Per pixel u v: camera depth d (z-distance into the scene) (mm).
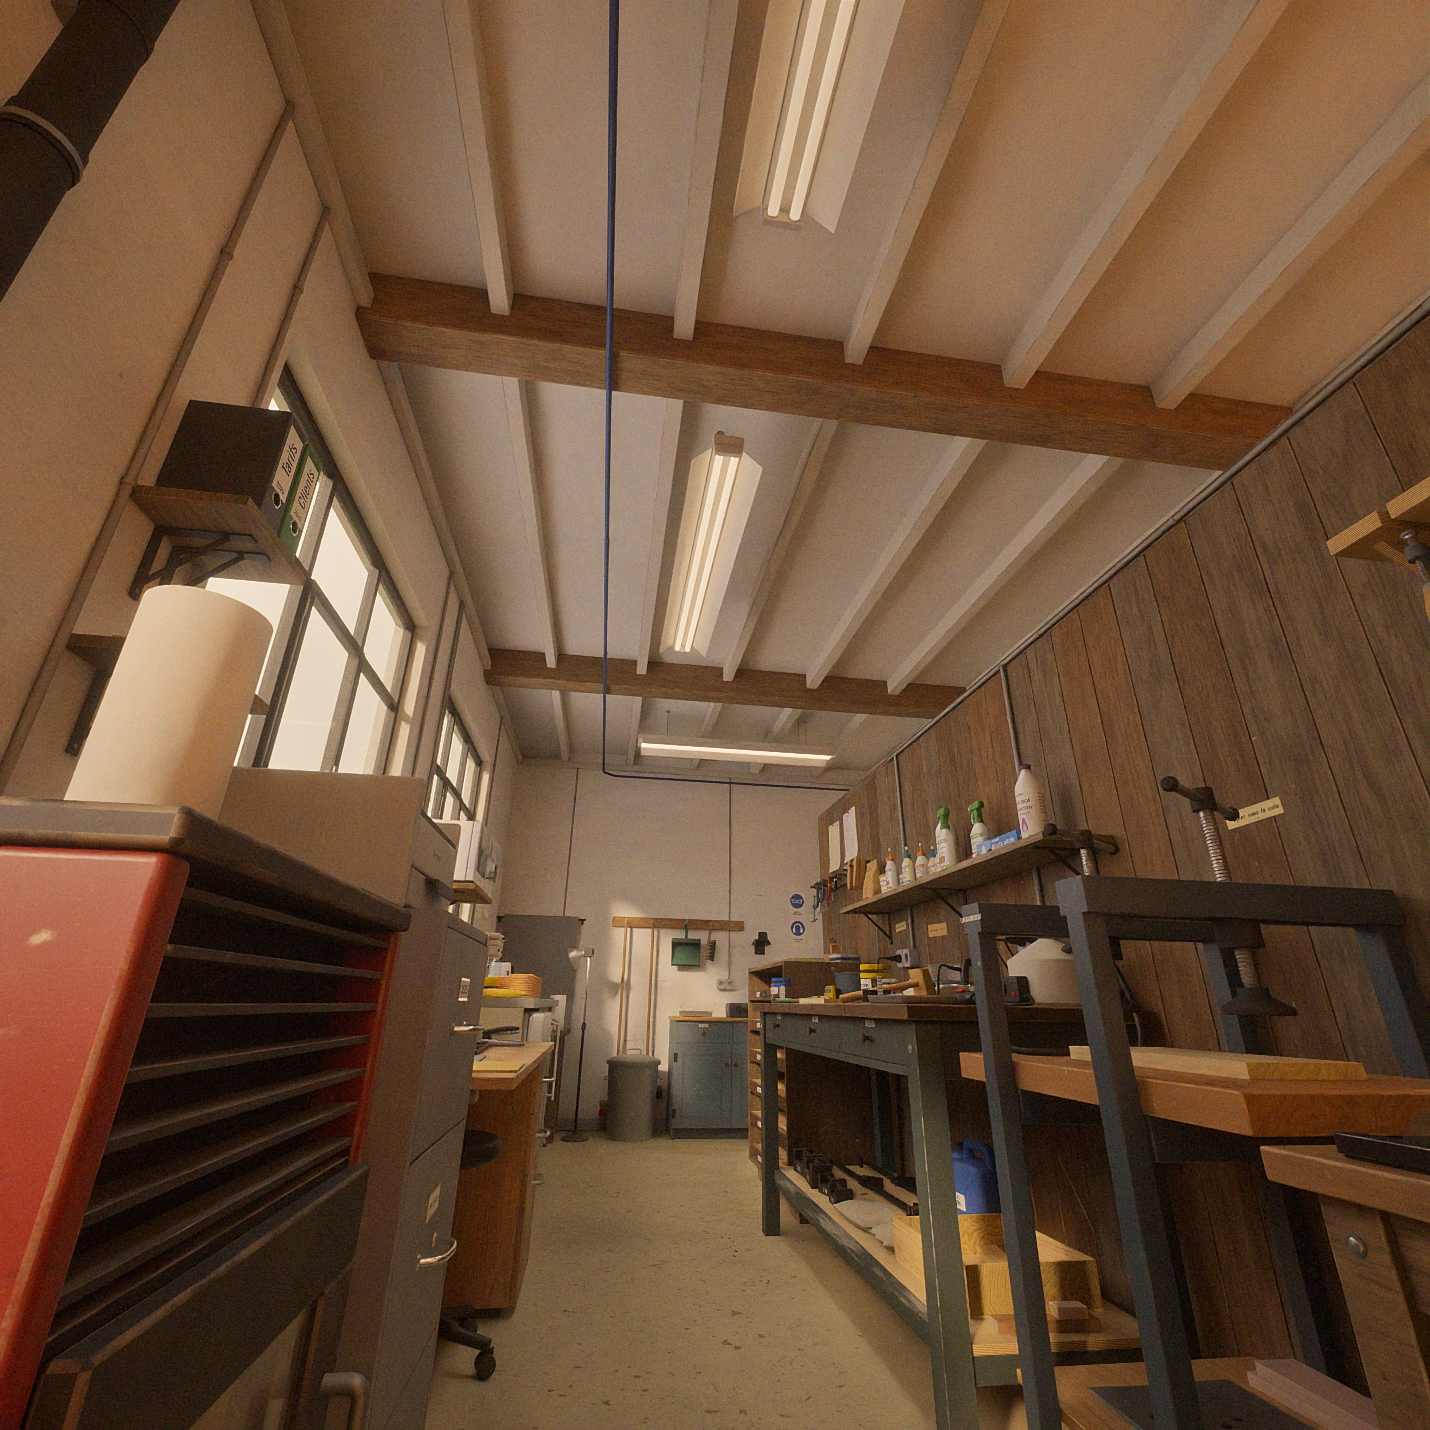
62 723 1105
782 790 6426
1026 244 2046
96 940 364
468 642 3906
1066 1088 1195
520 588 3804
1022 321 2275
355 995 785
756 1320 2099
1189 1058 1144
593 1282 2359
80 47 939
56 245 1030
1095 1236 1888
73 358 1075
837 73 1470
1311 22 1578
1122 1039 1058
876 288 2074
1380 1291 694
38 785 1068
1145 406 2451
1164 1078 1029
